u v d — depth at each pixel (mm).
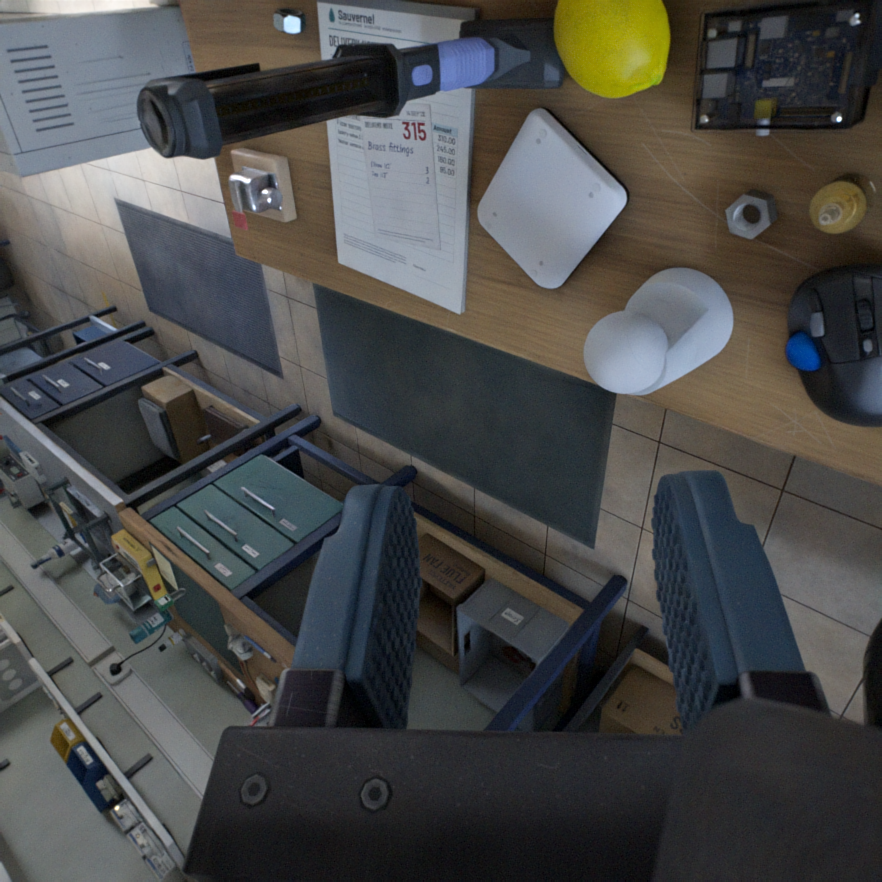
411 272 788
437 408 2207
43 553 2967
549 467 1982
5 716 2319
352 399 2529
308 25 724
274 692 1943
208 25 835
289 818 91
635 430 1708
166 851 1844
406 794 91
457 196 688
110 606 2702
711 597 111
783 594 1641
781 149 480
